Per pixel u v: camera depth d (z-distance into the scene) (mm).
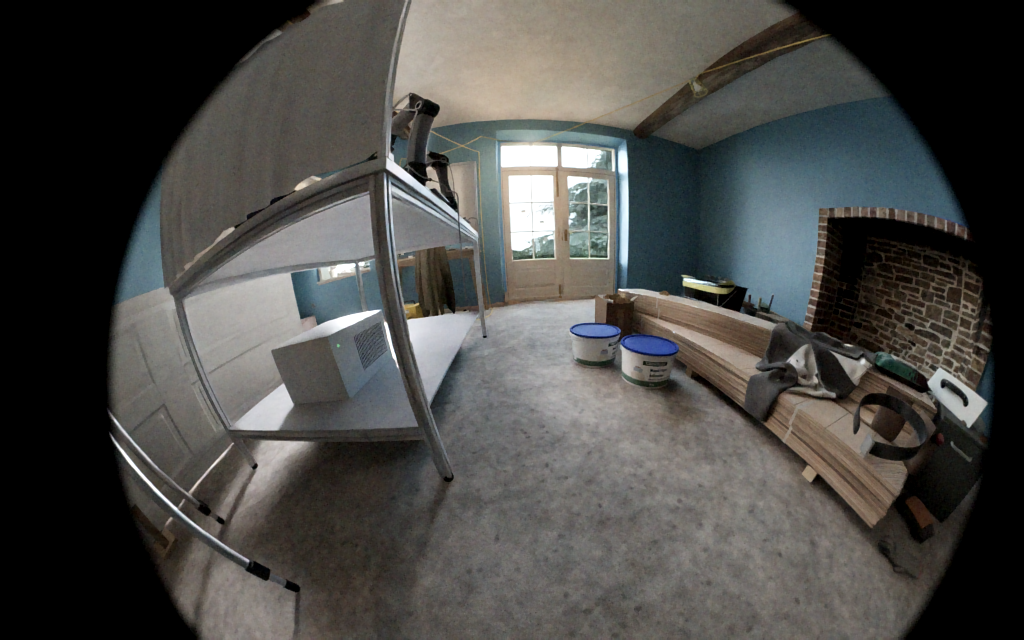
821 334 762
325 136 203
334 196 299
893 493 194
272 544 324
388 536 476
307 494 527
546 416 982
